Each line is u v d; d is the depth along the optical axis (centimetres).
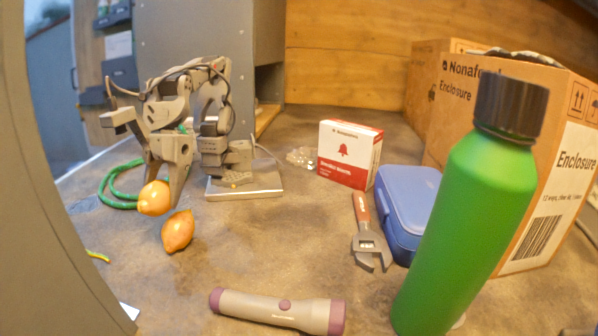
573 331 14.3
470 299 16.9
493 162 13.1
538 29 87.9
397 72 115.6
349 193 50.2
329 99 125.4
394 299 27.1
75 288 13.1
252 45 57.4
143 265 29.3
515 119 11.7
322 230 39.7
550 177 20.4
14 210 8.5
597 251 26.4
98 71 109.7
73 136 227.4
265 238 37.4
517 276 27.2
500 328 20.3
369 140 45.8
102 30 99.0
